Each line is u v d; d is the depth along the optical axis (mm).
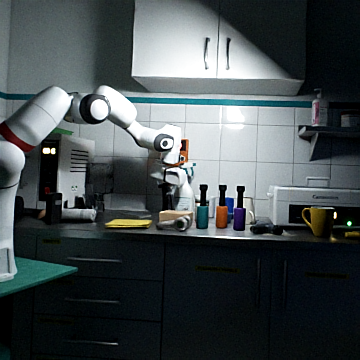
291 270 1161
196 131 1783
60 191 1440
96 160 1809
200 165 1777
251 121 1768
